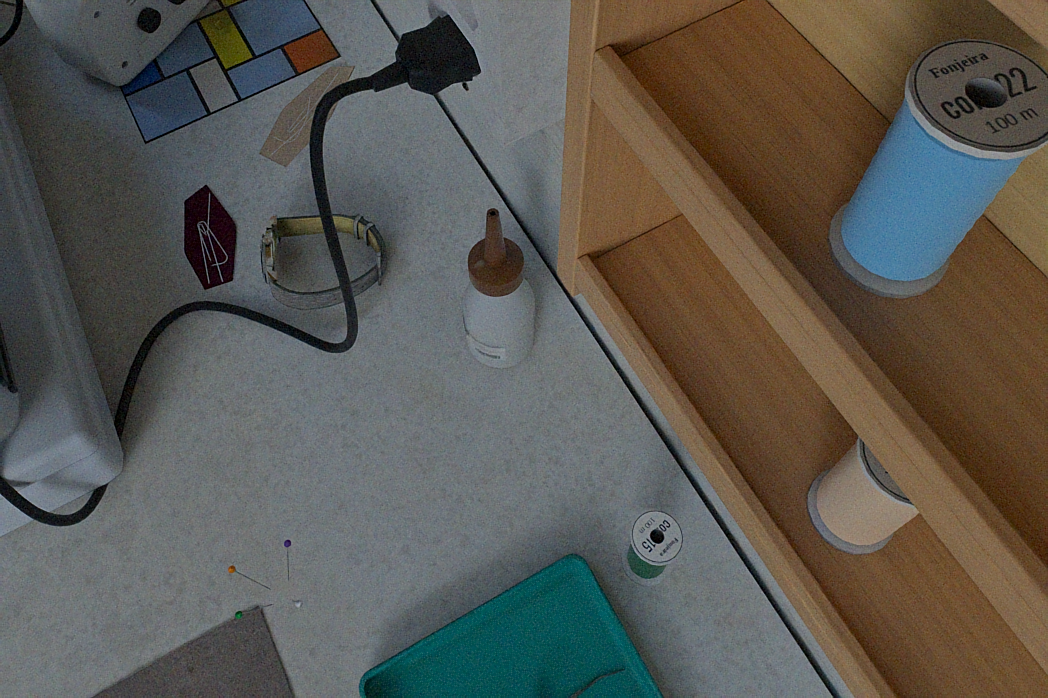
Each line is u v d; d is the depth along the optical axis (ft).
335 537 1.684
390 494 1.720
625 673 1.524
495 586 1.622
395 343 1.884
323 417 1.809
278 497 1.730
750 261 0.688
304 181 2.116
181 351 1.904
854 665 0.843
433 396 1.818
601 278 1.069
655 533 1.510
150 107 2.260
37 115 2.273
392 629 1.595
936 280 0.666
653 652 1.550
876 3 0.710
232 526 1.706
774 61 0.794
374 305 1.934
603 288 1.061
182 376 1.874
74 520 1.640
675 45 0.811
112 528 1.718
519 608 1.588
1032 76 0.544
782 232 0.703
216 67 2.317
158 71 2.322
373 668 1.517
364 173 2.118
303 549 1.676
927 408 0.624
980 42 0.560
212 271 1.996
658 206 1.088
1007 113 0.531
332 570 1.653
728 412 0.997
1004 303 0.661
